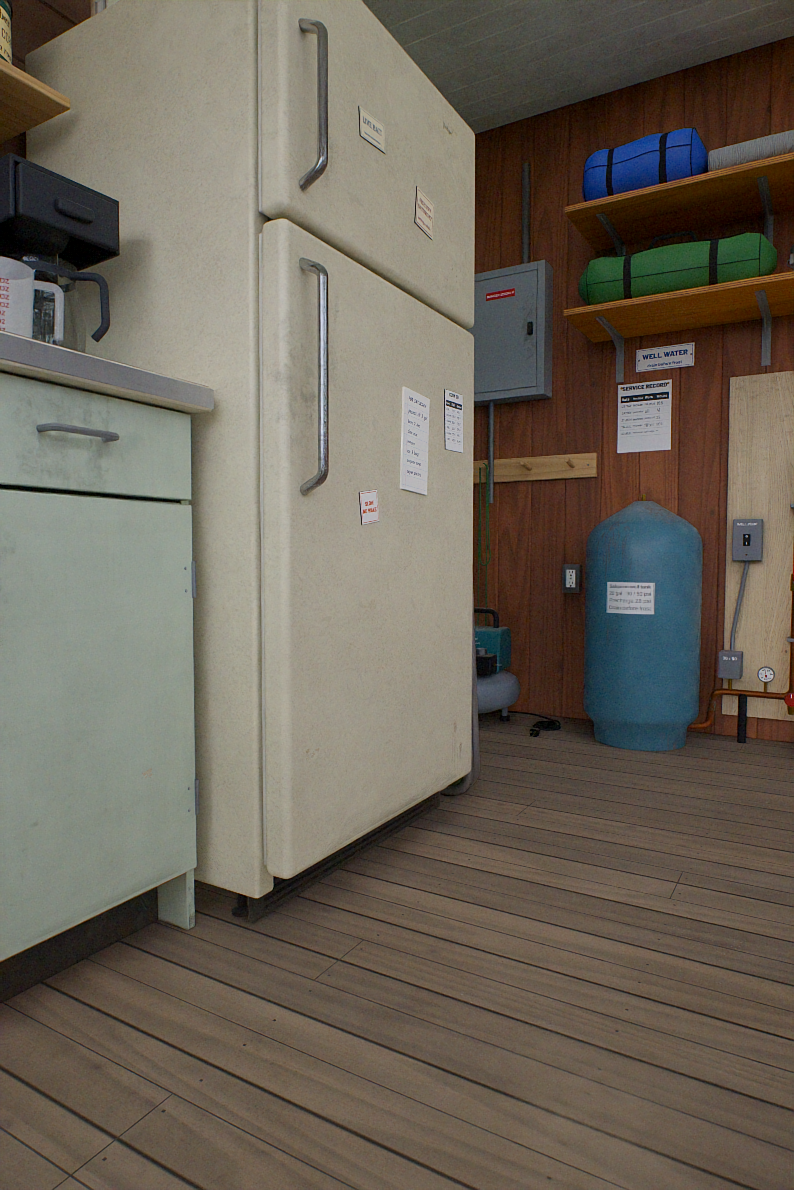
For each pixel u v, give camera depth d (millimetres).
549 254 2852
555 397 2866
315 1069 901
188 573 1193
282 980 1093
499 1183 734
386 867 1496
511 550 2988
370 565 1367
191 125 1217
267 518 1170
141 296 1294
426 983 1086
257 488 1190
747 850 1580
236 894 1374
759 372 2500
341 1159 764
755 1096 852
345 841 1321
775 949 1177
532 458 2905
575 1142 786
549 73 2602
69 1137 790
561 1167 753
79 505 1016
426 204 1507
